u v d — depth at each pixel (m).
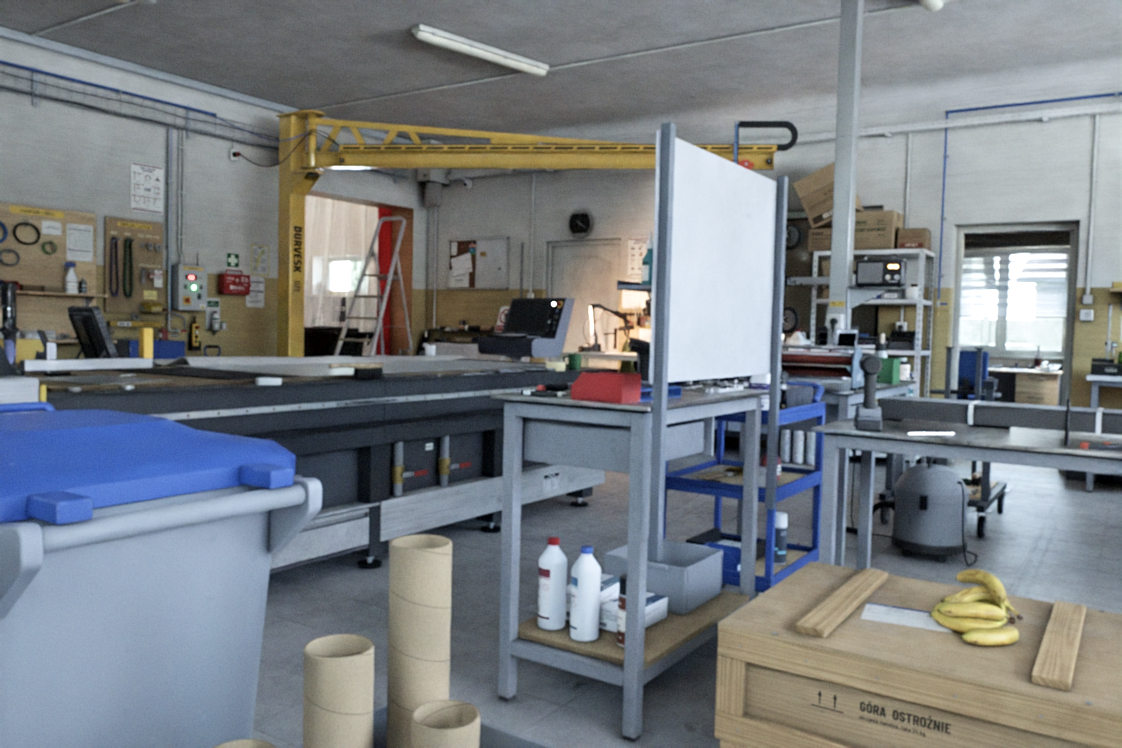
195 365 4.201
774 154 8.147
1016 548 4.567
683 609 2.739
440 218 10.434
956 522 4.207
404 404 3.947
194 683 1.209
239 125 8.312
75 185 7.069
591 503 5.455
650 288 2.221
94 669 1.086
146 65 7.414
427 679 1.131
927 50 6.502
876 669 1.916
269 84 7.911
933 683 1.851
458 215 10.279
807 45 6.460
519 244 9.799
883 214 7.222
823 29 6.112
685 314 2.369
